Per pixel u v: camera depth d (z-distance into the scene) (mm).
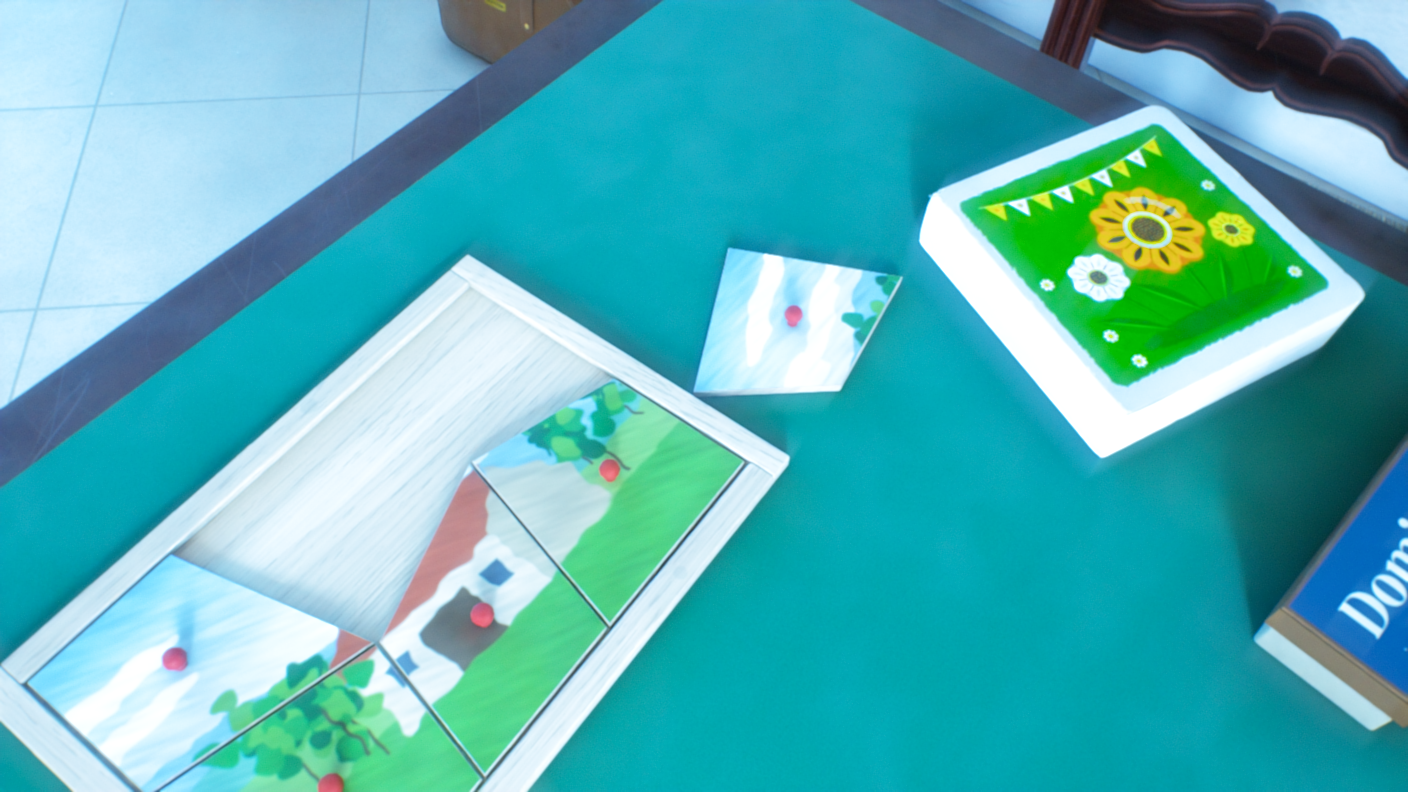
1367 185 1646
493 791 438
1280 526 524
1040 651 485
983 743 462
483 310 577
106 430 533
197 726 448
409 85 1740
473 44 1735
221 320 572
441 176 633
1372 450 549
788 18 721
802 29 716
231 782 436
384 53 1780
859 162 650
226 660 463
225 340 565
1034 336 550
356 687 459
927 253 612
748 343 567
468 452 529
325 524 506
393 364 556
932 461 538
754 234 616
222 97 1712
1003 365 571
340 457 525
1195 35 1006
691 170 642
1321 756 463
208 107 1699
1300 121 1648
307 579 490
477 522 503
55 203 1580
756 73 691
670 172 641
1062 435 548
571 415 536
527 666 466
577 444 527
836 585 500
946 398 559
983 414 554
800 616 491
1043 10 1807
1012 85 692
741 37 709
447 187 629
